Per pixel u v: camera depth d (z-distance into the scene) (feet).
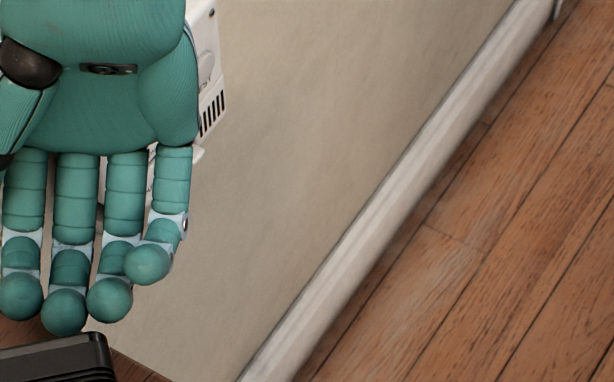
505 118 5.347
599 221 5.102
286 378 4.747
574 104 5.368
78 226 1.837
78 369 1.589
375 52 4.033
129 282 1.782
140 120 1.738
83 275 1.820
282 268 4.278
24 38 1.584
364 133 4.332
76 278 1.807
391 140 4.637
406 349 4.872
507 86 5.422
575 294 4.955
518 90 5.410
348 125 4.151
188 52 1.640
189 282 3.625
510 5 5.144
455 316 4.929
